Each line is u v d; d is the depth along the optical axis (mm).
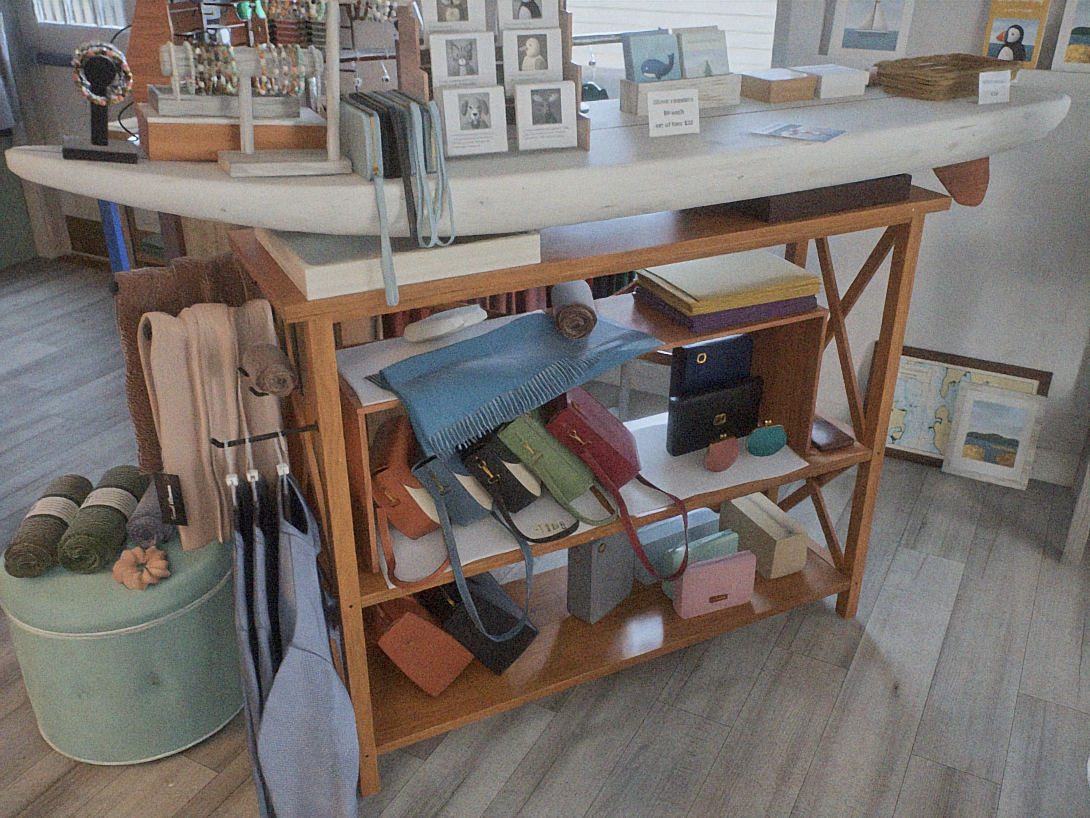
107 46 1484
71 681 2030
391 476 1921
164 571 2003
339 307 1583
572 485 2109
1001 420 3112
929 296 3127
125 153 1485
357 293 1594
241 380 1824
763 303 2136
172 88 1500
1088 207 2823
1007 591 2677
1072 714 2279
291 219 1524
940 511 3022
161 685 2084
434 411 1802
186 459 1861
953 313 3113
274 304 1605
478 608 2104
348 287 1587
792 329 2291
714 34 2052
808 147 1787
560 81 1688
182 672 2089
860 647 2479
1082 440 3082
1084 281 2903
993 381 3115
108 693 2038
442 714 2113
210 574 2082
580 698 2324
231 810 2043
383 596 1886
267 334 1826
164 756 2145
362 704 1968
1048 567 2772
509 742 2204
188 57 1461
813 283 2161
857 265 3194
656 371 3685
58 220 5067
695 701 2315
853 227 2041
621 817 2026
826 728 2240
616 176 1638
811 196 1947
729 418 2347
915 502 3066
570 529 2032
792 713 2281
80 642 1981
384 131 1512
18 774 2128
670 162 1672
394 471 1915
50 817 2029
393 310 1658
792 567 2520
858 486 2421
